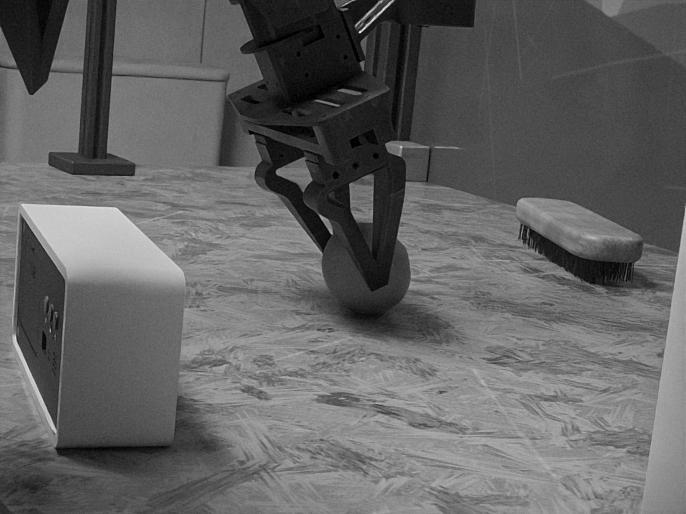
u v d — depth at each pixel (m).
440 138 1.381
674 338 0.431
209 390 0.614
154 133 2.416
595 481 0.543
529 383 0.677
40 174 1.196
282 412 0.592
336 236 0.781
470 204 1.269
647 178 1.139
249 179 1.291
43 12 0.489
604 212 1.183
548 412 0.631
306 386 0.634
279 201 1.176
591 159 1.196
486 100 1.317
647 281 0.975
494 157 1.309
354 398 0.623
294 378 0.646
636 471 0.560
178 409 0.582
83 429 0.515
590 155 1.197
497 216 1.212
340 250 0.773
